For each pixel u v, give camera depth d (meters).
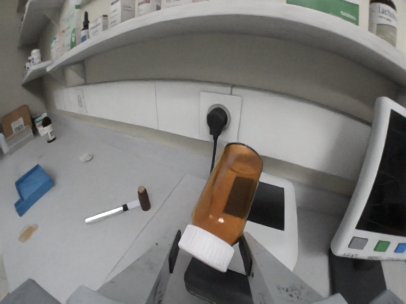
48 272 0.164
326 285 0.182
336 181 0.289
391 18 0.061
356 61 0.169
